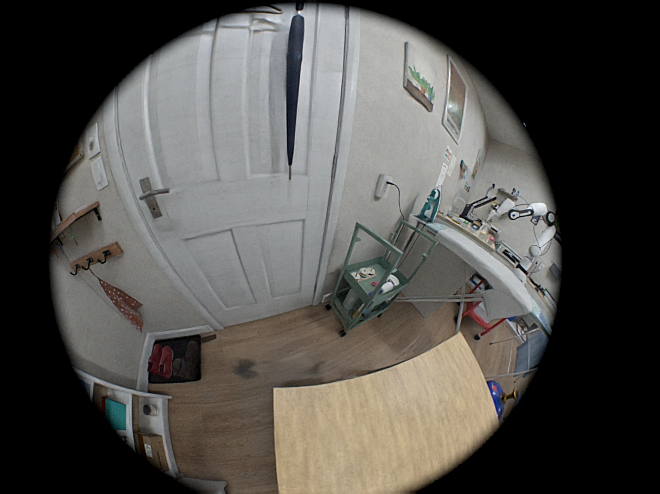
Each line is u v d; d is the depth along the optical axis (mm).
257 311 912
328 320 1030
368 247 911
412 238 1066
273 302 908
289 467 77
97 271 242
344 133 380
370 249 938
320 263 817
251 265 638
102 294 296
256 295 795
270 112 284
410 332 912
